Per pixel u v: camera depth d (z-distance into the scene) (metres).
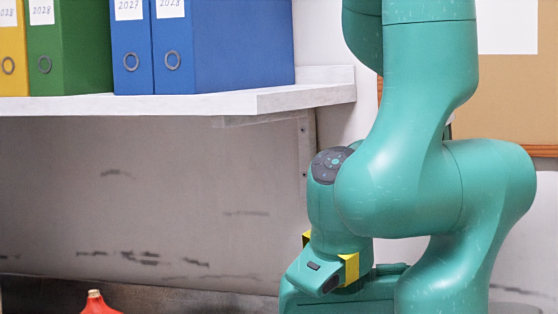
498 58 1.841
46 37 1.929
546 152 1.812
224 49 1.852
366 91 1.978
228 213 2.145
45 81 1.940
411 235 1.406
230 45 1.865
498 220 1.419
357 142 1.737
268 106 1.760
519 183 1.431
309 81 2.021
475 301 1.416
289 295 1.746
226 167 2.137
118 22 1.849
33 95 1.957
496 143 1.448
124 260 2.280
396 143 1.379
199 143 2.162
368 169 1.369
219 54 1.841
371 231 1.382
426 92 1.382
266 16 1.949
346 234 1.665
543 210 1.843
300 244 2.074
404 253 1.973
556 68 1.796
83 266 2.334
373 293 1.757
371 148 1.389
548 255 1.846
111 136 2.265
